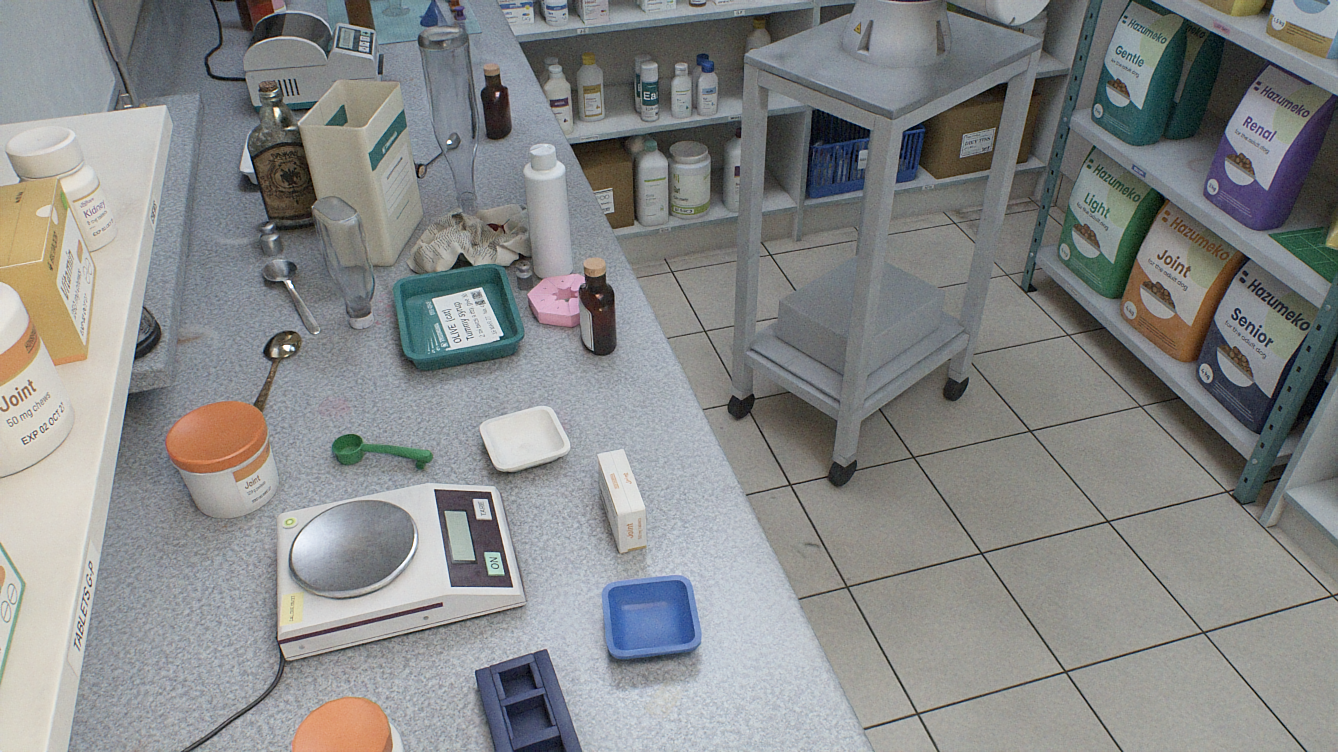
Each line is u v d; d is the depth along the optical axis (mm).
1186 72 2320
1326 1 1833
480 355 1154
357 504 918
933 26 1835
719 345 2677
